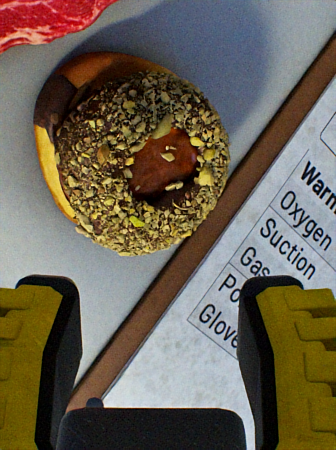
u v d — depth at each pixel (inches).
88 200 10.56
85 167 10.38
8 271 11.43
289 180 13.01
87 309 12.11
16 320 7.63
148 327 12.49
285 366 7.16
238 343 8.42
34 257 11.56
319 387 6.91
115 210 10.60
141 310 12.37
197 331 12.82
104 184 10.44
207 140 10.99
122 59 11.03
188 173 11.11
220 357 13.13
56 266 11.74
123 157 10.51
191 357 12.88
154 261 12.44
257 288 8.08
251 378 7.79
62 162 10.54
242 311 8.10
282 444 6.42
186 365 12.87
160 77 10.76
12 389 6.91
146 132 10.52
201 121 10.88
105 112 10.37
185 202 11.05
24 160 11.19
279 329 7.57
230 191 12.63
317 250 13.56
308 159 13.09
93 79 10.89
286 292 7.98
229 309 13.01
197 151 11.05
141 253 11.09
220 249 12.69
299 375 7.04
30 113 11.09
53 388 7.04
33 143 11.20
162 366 12.67
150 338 12.46
